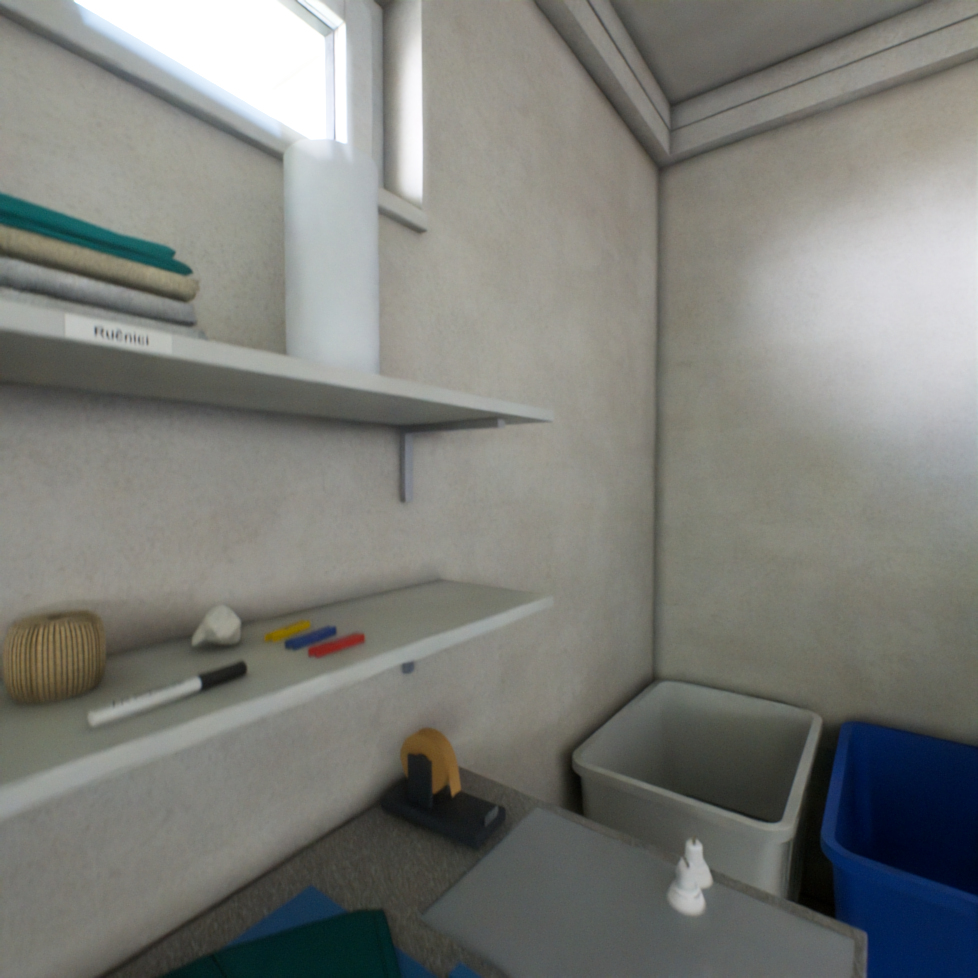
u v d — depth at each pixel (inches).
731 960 25.19
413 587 39.51
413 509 40.32
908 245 63.64
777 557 72.72
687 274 78.69
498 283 48.47
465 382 44.97
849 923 43.69
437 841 33.48
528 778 54.18
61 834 23.36
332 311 26.27
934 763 61.72
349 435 35.42
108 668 22.69
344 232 26.37
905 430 64.27
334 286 26.26
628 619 74.49
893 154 64.24
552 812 36.37
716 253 76.26
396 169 41.91
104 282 17.15
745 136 73.07
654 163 79.21
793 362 70.99
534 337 53.52
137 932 25.83
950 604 62.27
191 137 27.13
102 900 24.64
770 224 72.14
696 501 78.80
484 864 31.47
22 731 17.03
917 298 63.28
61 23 22.20
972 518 60.94
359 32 39.28
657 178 80.33
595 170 63.70
